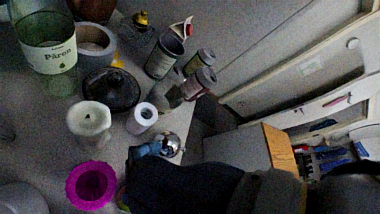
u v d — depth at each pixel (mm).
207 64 360
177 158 283
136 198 79
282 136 1191
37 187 127
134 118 192
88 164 121
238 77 1732
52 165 152
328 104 1253
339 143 2070
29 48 93
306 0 229
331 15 799
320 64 1153
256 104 1938
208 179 64
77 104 121
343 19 767
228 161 1148
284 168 919
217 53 428
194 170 71
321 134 2038
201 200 57
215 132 1761
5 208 67
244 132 1099
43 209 108
